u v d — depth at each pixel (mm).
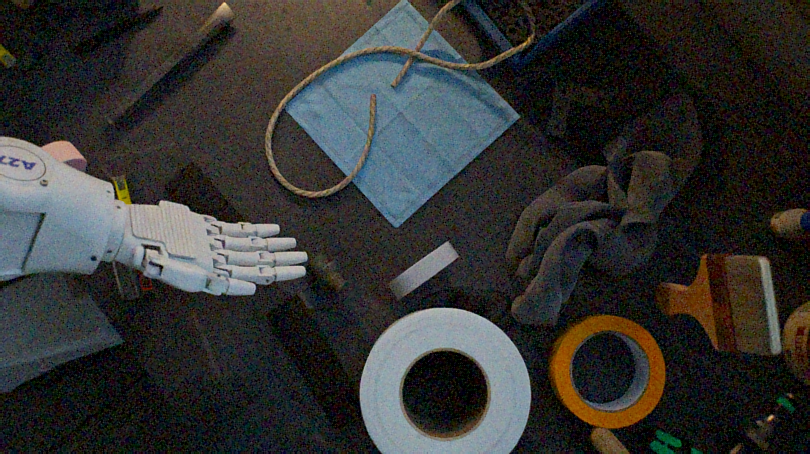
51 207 534
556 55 769
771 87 781
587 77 766
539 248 692
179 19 775
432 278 746
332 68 767
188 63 770
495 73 767
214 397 735
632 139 736
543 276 686
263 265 662
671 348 737
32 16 776
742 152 757
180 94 767
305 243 750
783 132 759
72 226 550
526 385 629
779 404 717
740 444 701
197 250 624
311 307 744
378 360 631
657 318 740
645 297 743
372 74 766
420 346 632
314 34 773
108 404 1621
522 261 717
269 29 773
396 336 634
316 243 750
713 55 768
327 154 758
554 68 767
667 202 722
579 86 761
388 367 630
